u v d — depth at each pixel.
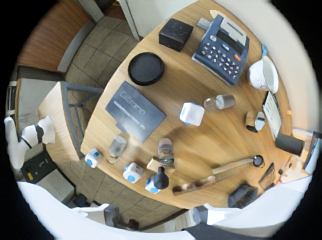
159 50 0.169
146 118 0.175
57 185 0.738
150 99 0.186
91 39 0.743
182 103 0.189
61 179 0.913
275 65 0.166
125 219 1.297
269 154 0.228
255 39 0.151
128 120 0.175
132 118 0.175
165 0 0.220
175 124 0.195
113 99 0.168
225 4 0.114
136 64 0.156
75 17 0.314
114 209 0.052
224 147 0.208
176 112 0.191
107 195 1.135
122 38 0.779
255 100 0.189
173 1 0.213
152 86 0.182
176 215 1.168
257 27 0.109
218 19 0.115
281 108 0.196
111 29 0.739
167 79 0.180
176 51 0.170
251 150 0.215
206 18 0.149
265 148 0.220
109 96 0.182
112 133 0.196
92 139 0.197
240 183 0.240
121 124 0.176
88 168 1.039
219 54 0.141
